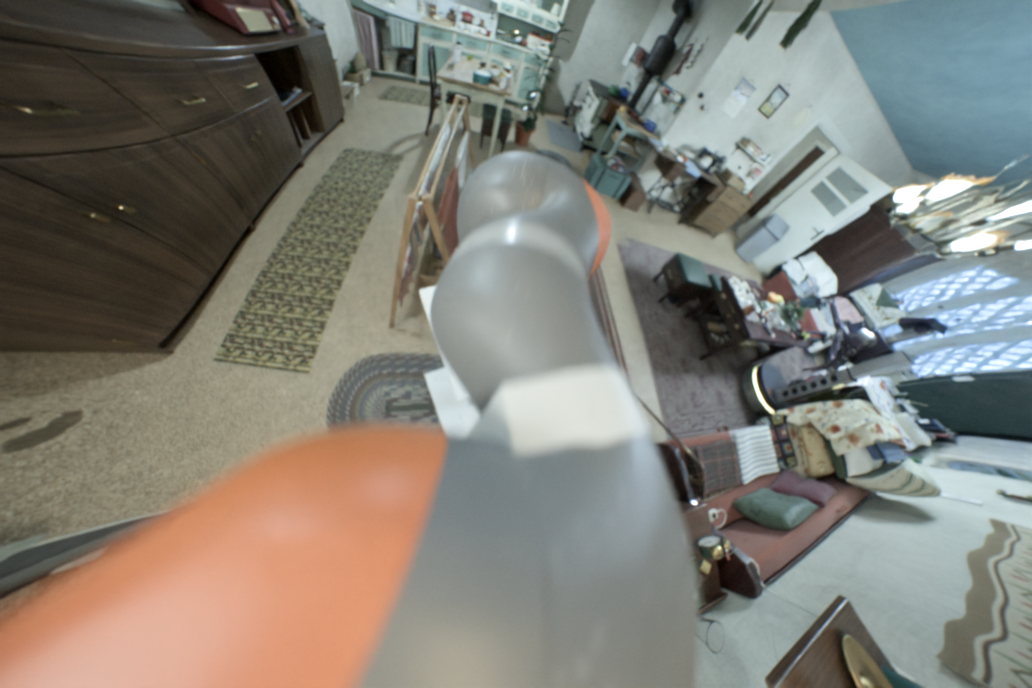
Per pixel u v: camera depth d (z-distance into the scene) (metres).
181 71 0.883
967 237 1.277
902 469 1.009
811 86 1.983
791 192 3.302
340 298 1.401
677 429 1.807
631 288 2.358
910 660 0.505
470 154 1.481
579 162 3.285
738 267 3.604
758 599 0.687
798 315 1.861
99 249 0.737
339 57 2.207
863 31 1.560
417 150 2.281
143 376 0.852
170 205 0.859
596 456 0.101
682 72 2.300
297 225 1.485
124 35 0.806
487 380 0.148
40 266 0.679
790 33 1.275
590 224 0.269
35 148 0.681
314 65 1.470
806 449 1.421
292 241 1.425
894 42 1.515
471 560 0.051
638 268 2.551
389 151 2.146
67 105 0.714
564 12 2.534
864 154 2.578
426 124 2.565
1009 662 0.522
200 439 0.831
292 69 1.401
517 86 3.298
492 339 0.140
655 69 2.452
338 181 1.777
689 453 1.150
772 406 2.006
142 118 0.804
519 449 0.102
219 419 0.890
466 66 2.021
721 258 3.493
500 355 0.138
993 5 1.214
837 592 0.649
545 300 0.145
